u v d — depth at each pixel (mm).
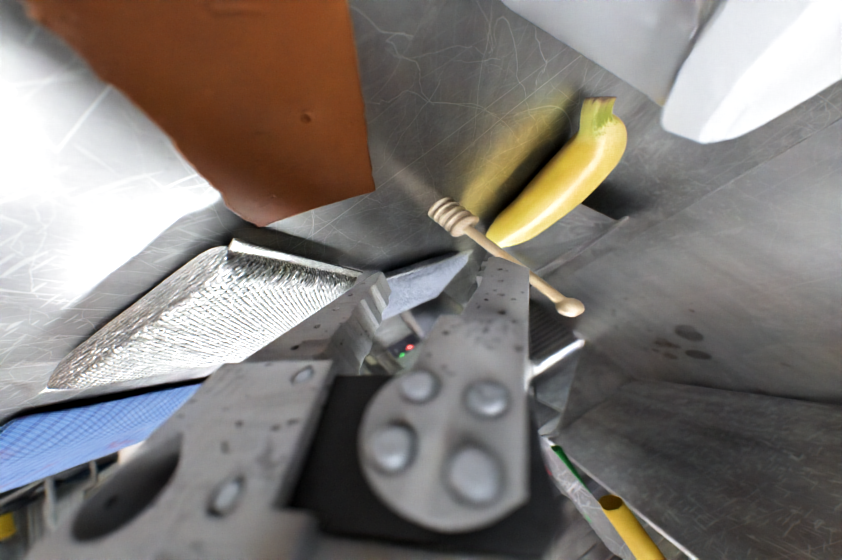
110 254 81
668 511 276
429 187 137
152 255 89
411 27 68
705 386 429
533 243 280
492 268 92
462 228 151
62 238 70
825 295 232
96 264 81
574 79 121
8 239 64
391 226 153
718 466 292
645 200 282
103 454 228
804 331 264
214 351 135
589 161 154
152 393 175
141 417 187
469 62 86
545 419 670
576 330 644
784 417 304
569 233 281
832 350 257
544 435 530
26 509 2242
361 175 79
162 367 122
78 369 99
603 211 332
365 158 74
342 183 78
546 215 188
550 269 420
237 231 98
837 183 185
